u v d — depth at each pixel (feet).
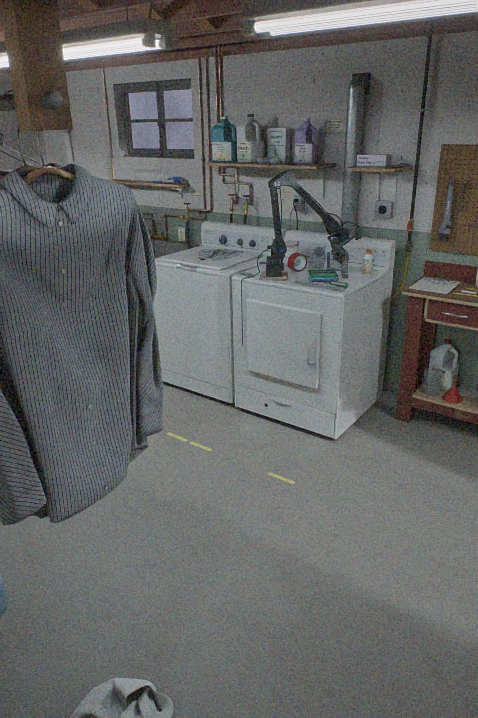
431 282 10.749
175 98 13.957
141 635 6.800
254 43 12.416
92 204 3.707
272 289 10.359
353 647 6.594
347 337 10.020
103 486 4.350
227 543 8.255
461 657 6.448
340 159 11.618
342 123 11.335
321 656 6.491
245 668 6.366
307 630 6.825
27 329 3.476
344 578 7.587
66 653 6.586
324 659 6.455
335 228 10.534
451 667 6.333
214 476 9.819
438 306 10.259
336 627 6.858
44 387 3.685
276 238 10.366
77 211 3.600
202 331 11.882
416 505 8.989
